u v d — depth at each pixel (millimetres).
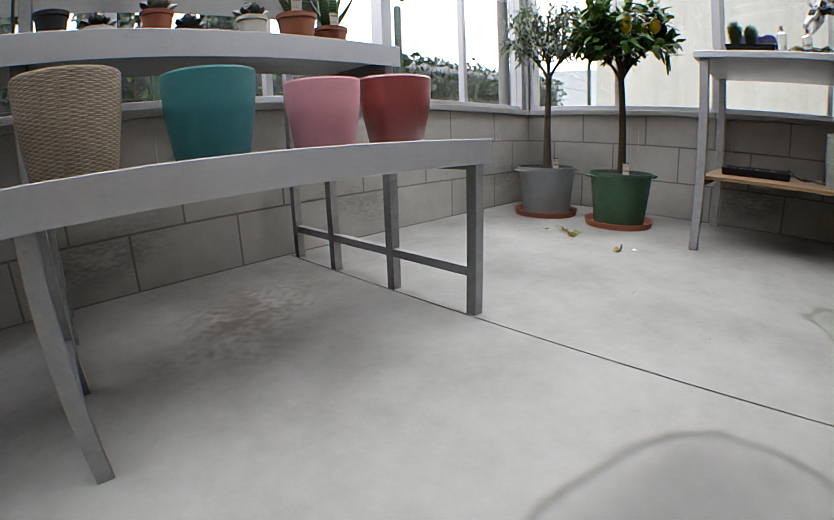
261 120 1518
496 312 1096
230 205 1498
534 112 2700
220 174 563
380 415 698
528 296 1193
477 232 1023
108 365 835
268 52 861
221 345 947
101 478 500
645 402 678
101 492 484
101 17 723
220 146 652
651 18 1606
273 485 536
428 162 847
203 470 555
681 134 2093
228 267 1534
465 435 640
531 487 523
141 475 529
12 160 951
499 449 603
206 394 750
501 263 1502
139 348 921
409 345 941
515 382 778
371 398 747
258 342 964
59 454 544
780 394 633
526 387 760
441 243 1799
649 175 1883
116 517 446
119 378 786
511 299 1177
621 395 707
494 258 1564
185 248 1404
